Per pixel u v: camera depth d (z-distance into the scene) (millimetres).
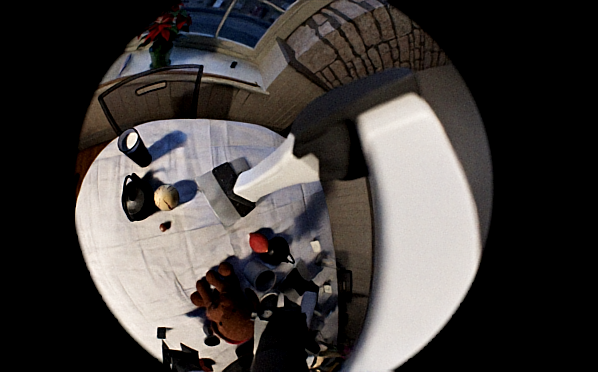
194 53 407
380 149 55
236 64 586
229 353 216
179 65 359
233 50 572
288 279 485
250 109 971
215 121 402
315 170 148
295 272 519
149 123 234
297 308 134
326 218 792
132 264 150
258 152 518
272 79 693
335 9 212
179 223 289
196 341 171
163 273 215
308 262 622
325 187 1537
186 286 250
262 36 515
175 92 477
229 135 437
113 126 294
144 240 202
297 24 412
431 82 349
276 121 1290
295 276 515
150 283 172
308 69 654
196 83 500
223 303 180
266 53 671
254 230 453
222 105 803
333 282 778
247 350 239
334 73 705
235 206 396
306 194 688
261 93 768
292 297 492
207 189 351
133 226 185
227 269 312
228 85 601
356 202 1249
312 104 113
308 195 699
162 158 272
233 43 506
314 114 97
